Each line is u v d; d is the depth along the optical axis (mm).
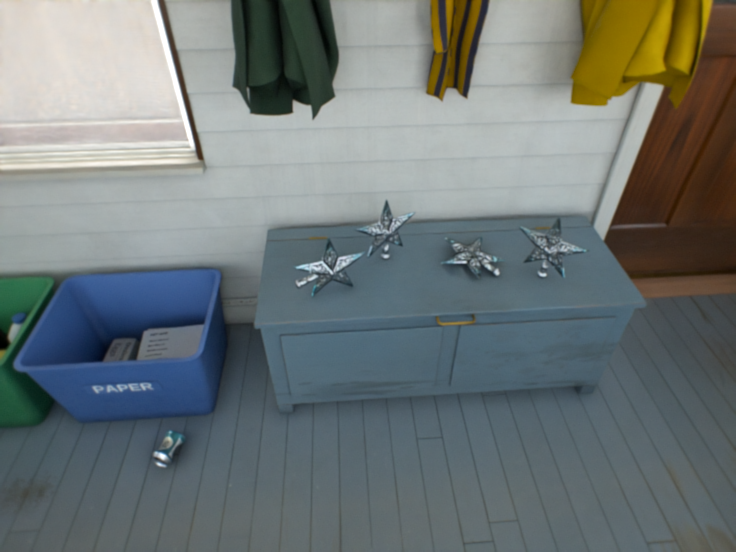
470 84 1397
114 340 1771
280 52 1032
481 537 1335
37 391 1554
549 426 1592
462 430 1580
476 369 1539
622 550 1311
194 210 1605
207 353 1513
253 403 1655
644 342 1864
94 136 1548
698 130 1741
